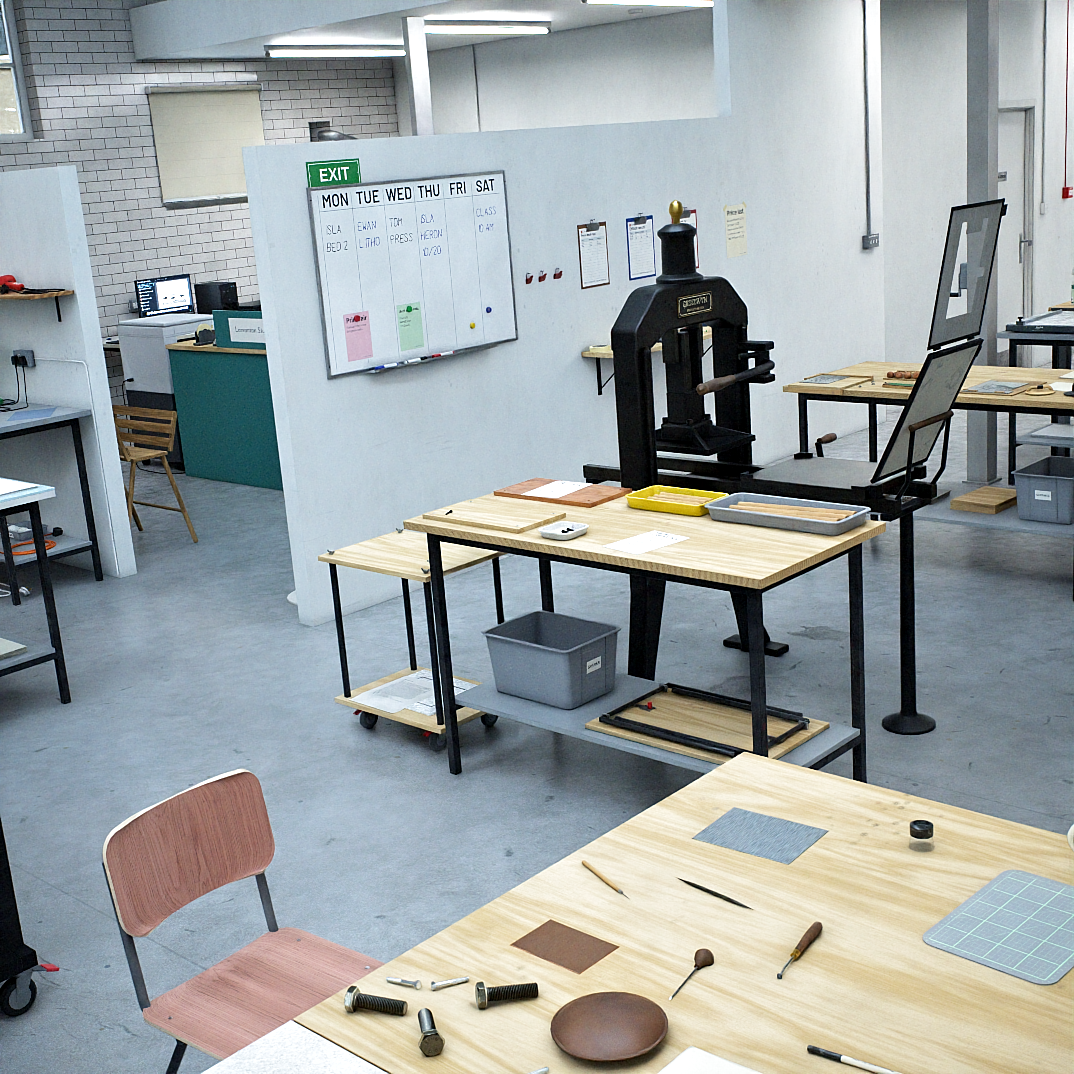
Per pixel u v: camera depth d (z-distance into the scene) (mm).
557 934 2386
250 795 2992
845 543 4026
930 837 2557
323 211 6311
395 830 4487
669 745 4264
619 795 4604
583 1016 2087
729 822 2727
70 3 11726
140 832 2805
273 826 4582
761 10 8486
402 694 5272
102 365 7415
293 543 6515
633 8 11219
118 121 12159
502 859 4247
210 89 12708
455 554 5046
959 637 5766
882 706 5142
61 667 5791
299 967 2911
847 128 9308
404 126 14331
